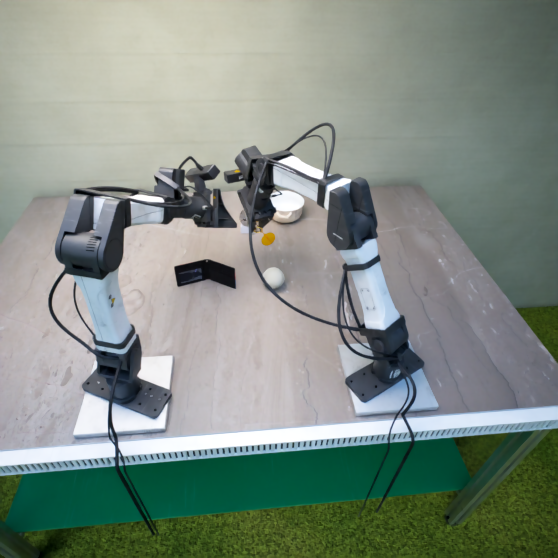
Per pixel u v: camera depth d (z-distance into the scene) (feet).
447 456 4.762
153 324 3.523
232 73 4.498
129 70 4.378
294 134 5.030
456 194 5.858
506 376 3.174
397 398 2.946
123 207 2.243
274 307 3.709
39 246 4.349
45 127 4.686
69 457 2.636
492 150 5.443
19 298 3.738
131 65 4.348
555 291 7.501
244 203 3.494
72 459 2.627
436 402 2.927
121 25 4.099
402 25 4.346
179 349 3.319
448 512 4.842
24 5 3.915
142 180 5.241
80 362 3.201
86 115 4.642
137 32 4.153
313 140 5.106
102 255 2.119
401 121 5.053
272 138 5.037
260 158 2.984
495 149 5.438
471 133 5.251
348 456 4.740
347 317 3.630
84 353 3.270
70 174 5.093
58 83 4.395
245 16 4.152
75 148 4.882
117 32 4.136
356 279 2.782
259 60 4.437
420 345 3.398
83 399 2.894
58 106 4.549
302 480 4.523
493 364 3.261
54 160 4.954
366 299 2.791
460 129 5.199
